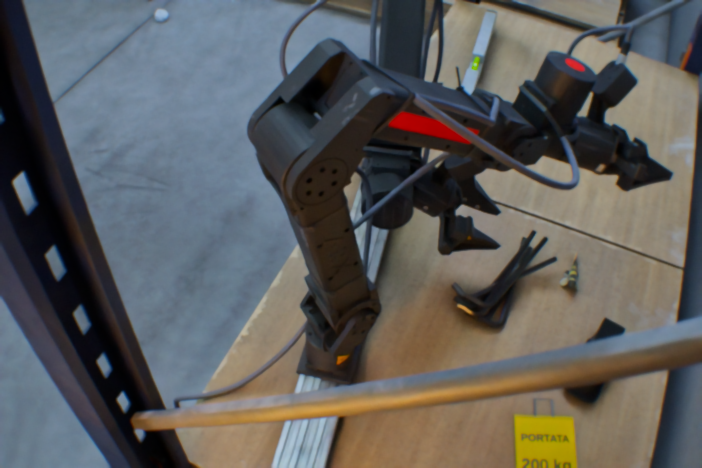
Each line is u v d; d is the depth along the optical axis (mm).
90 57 2166
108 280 491
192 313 1523
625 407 840
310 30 2272
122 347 584
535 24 1433
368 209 798
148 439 733
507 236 1032
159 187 1777
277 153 551
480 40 1292
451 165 832
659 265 999
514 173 1122
